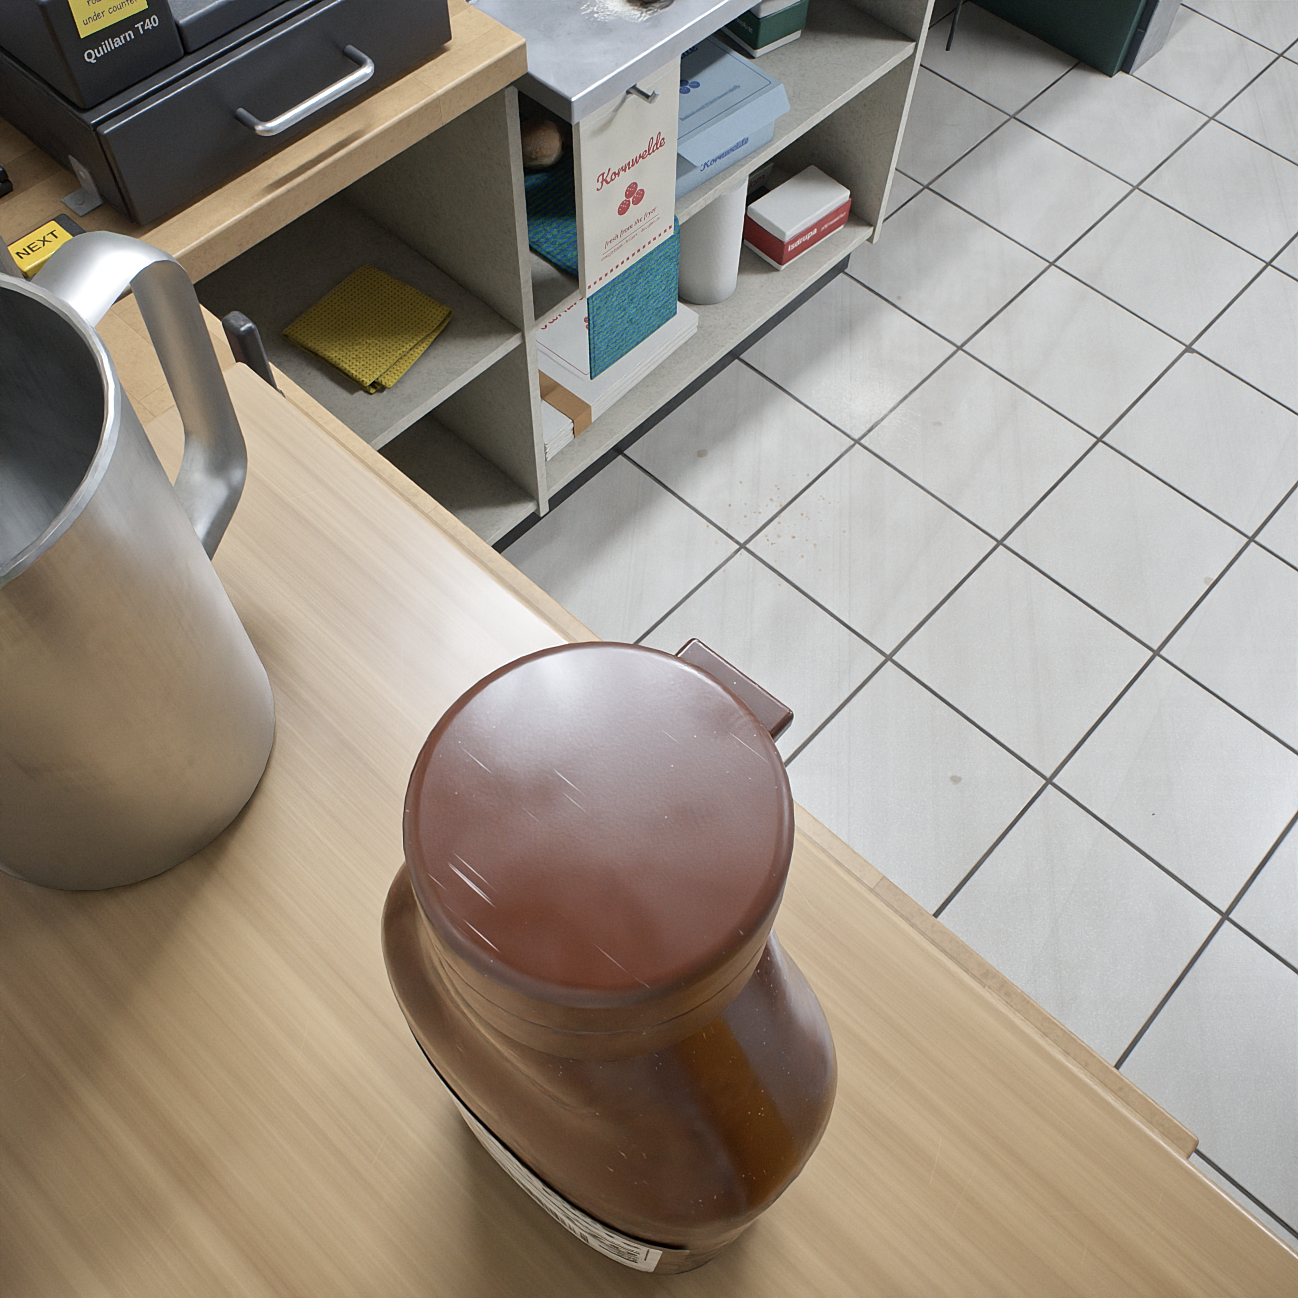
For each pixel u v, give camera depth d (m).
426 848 0.115
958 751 1.865
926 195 2.453
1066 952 1.719
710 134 1.642
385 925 0.176
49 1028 0.276
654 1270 0.231
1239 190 2.486
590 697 0.123
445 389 1.537
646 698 0.124
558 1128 0.157
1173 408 2.202
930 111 2.578
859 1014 0.283
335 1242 0.257
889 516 2.071
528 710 0.123
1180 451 2.155
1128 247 2.397
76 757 0.239
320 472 0.353
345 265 1.632
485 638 0.328
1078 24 2.620
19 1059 0.273
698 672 0.125
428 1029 0.169
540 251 1.647
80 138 1.016
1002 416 2.183
